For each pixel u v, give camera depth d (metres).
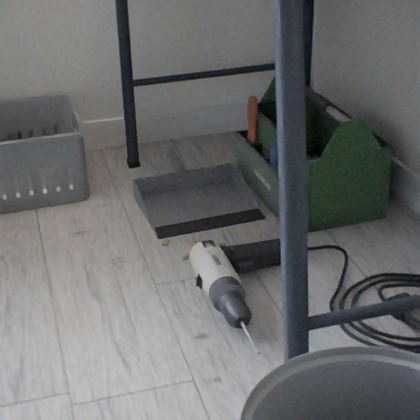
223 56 2.146
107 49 2.056
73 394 1.255
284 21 0.859
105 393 1.254
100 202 1.865
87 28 2.021
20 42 1.992
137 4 2.028
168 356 1.332
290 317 0.993
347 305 1.444
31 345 1.375
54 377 1.294
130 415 1.206
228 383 1.263
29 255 1.655
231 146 2.137
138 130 2.159
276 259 1.563
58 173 1.827
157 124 2.166
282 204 0.951
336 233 1.686
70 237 1.717
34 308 1.477
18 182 1.809
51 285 1.546
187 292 1.505
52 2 1.972
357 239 1.659
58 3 1.977
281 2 0.850
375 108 1.894
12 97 2.045
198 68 2.142
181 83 2.147
